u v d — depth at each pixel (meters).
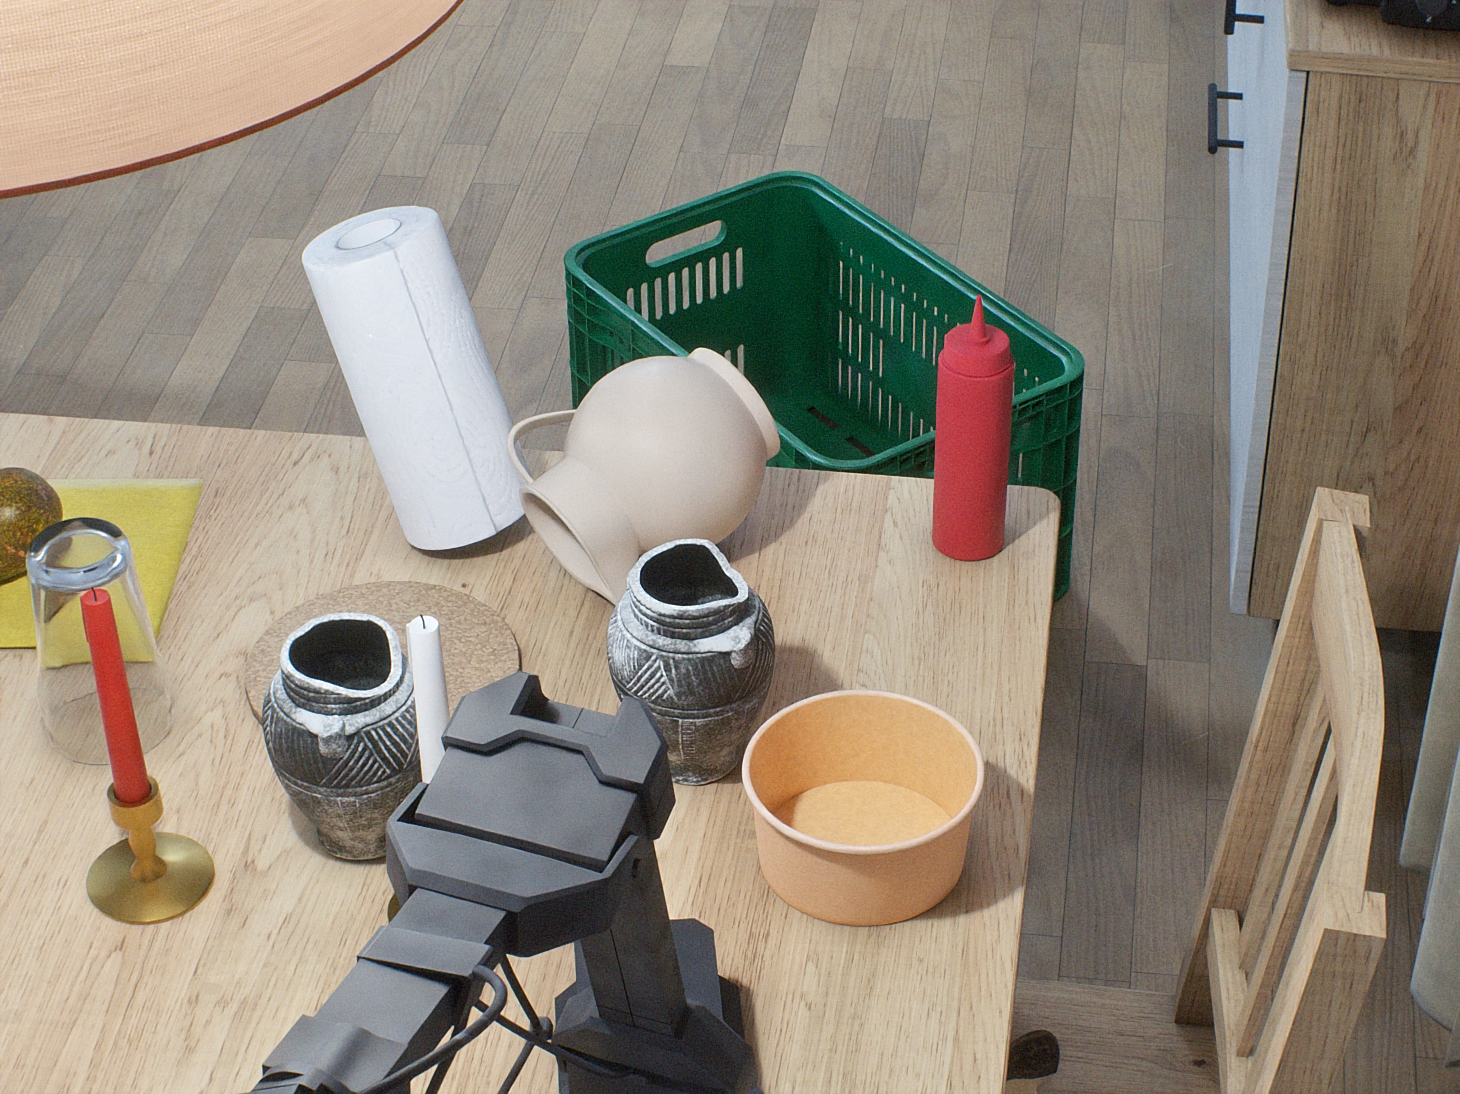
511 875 1.133
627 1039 1.395
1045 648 1.934
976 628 1.952
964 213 3.875
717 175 3.966
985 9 4.392
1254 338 2.848
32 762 1.847
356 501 2.080
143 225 3.883
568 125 4.092
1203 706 3.028
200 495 2.089
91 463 2.124
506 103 4.151
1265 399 2.778
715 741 1.782
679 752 1.793
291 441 2.144
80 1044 1.641
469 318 1.959
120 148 0.986
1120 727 3.002
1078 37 4.313
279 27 1.000
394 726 1.694
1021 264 3.765
